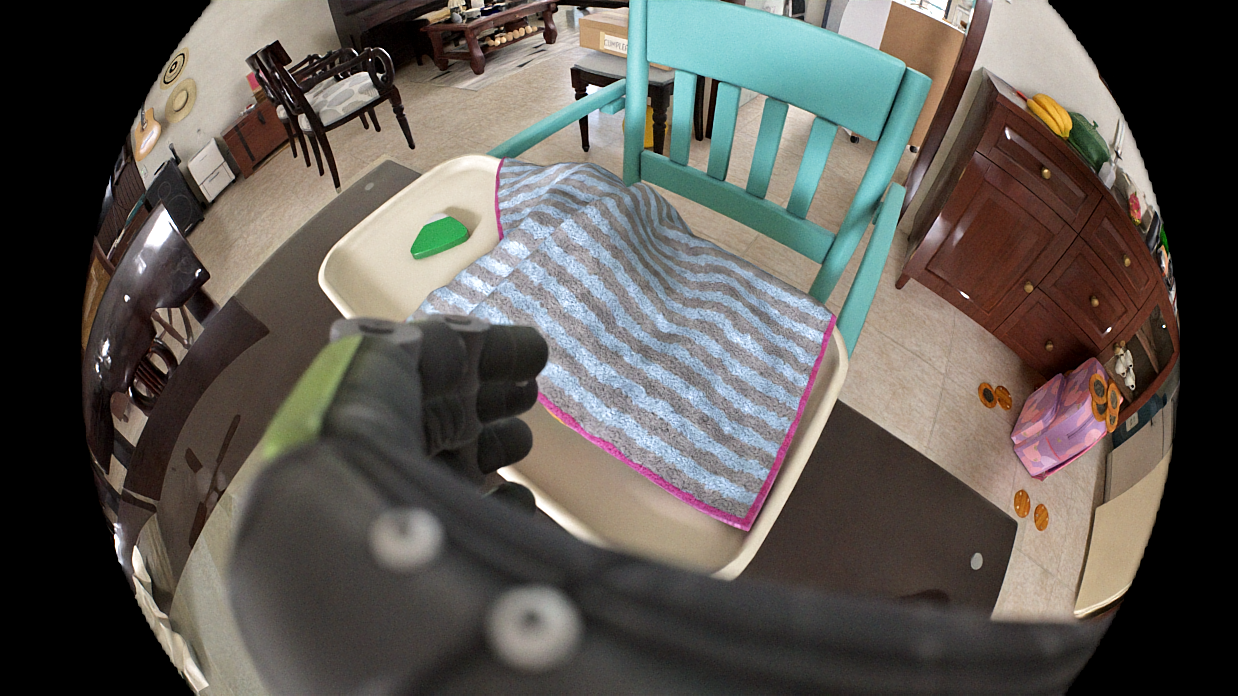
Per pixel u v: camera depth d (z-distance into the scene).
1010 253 0.860
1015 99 0.584
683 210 1.506
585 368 0.205
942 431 1.030
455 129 1.943
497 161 0.339
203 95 1.367
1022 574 0.751
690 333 0.224
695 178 0.524
